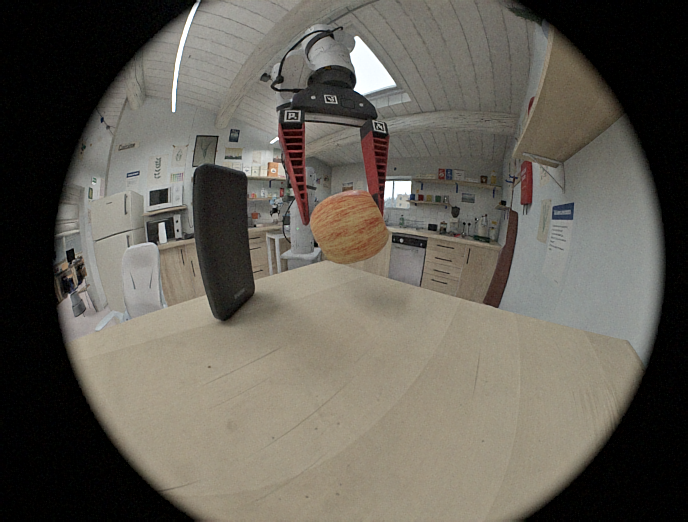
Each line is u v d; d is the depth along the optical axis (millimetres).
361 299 202
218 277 122
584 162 132
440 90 890
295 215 586
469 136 1362
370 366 107
